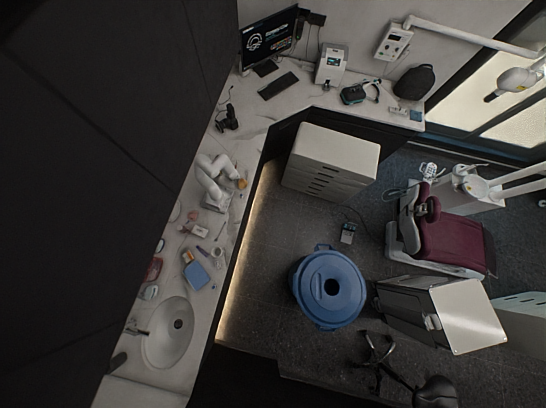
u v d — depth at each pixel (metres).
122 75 0.518
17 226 0.377
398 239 2.037
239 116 1.905
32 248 0.411
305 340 2.165
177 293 1.396
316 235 2.538
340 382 2.065
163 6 0.597
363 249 2.517
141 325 1.323
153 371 1.250
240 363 1.776
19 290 0.407
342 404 1.776
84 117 0.454
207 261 1.475
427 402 1.380
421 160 2.995
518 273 2.538
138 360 1.263
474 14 1.550
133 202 0.681
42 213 0.413
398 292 1.801
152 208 0.802
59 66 0.380
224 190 1.643
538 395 2.132
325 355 2.132
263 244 2.463
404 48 1.820
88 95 0.446
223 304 2.032
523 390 2.139
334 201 2.653
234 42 1.232
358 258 2.478
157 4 0.573
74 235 0.496
